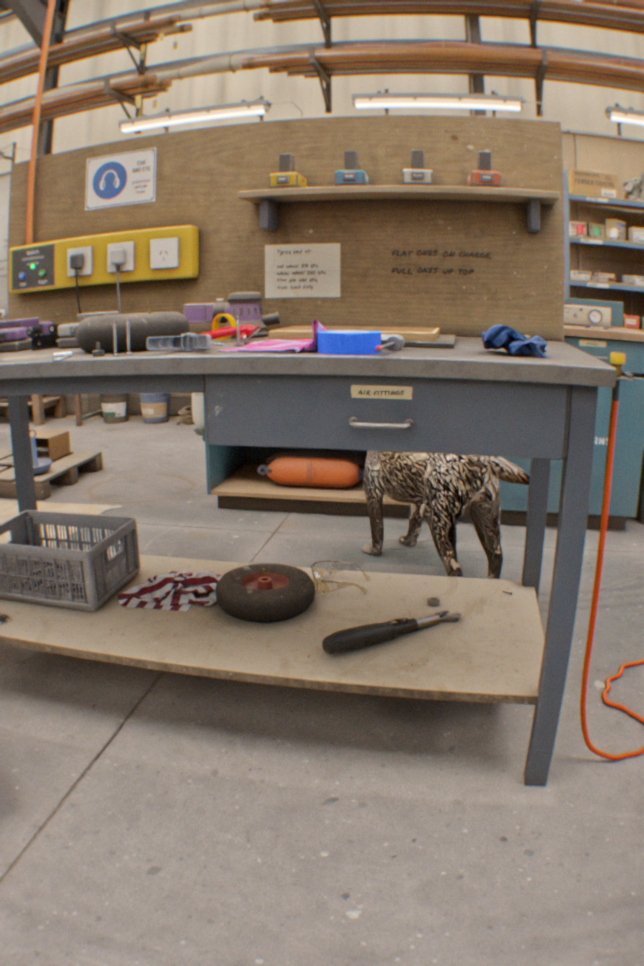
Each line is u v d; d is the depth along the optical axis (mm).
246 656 1589
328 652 1567
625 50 4608
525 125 1656
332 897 1147
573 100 4882
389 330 1520
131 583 1986
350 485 3376
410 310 1864
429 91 5096
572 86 4839
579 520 1265
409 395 1252
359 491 3368
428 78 5061
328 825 1347
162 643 1641
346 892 1159
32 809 1330
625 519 3094
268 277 1910
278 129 1785
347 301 1889
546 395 1204
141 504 3530
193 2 5021
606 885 1112
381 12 4651
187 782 1475
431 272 1823
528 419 1222
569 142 4800
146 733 1652
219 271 1931
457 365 1199
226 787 1464
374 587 1967
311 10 4592
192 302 1971
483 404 1231
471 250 1787
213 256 1922
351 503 3331
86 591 1776
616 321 3323
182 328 1487
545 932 1019
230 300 1771
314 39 5117
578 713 1710
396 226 1807
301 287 1901
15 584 1926
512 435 1235
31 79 5622
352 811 1390
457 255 1798
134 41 4973
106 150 1885
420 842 1290
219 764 1545
